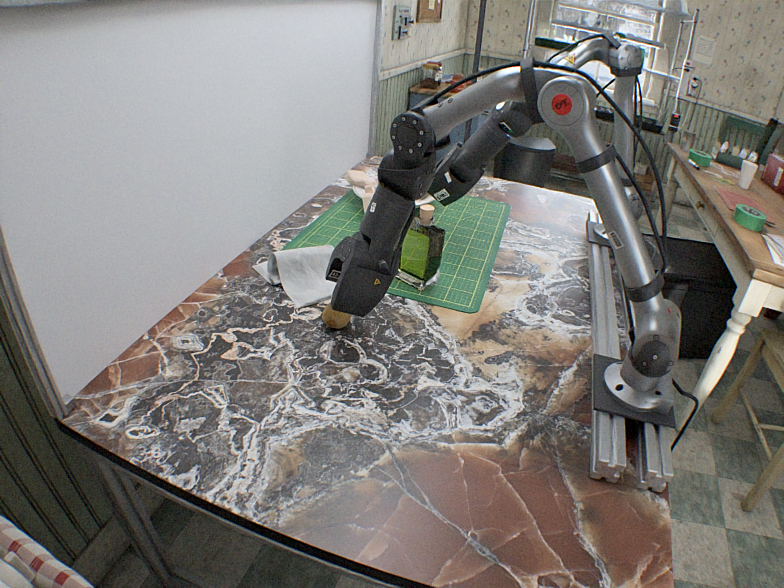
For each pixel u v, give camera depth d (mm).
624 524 548
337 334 851
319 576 1166
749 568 1143
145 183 728
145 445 611
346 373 769
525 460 640
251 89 937
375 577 512
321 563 558
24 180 505
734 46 3045
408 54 2535
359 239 766
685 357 2019
